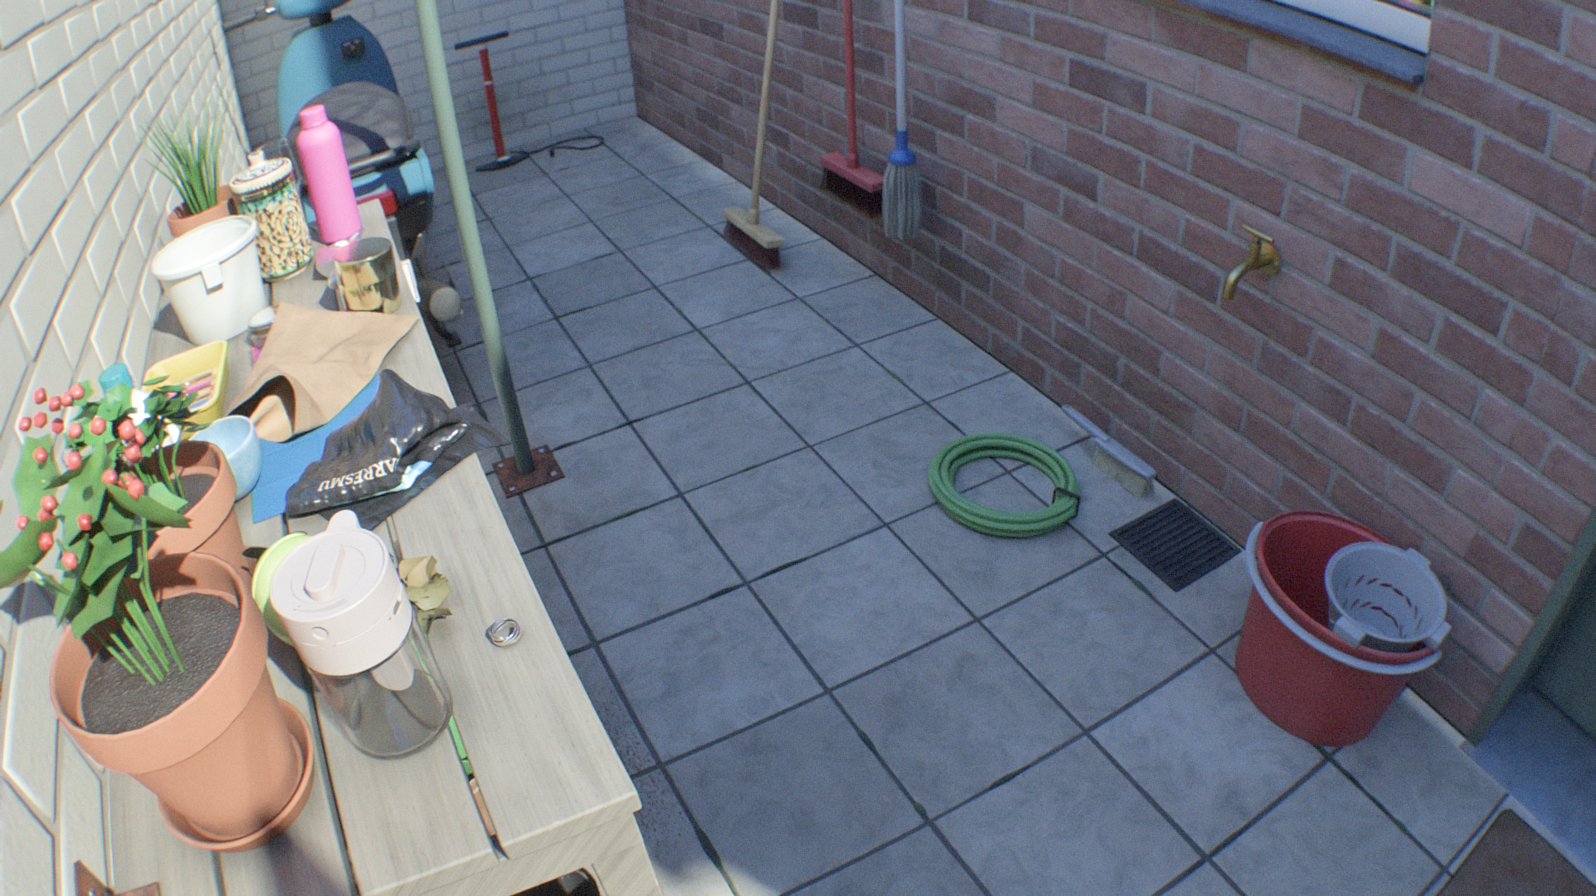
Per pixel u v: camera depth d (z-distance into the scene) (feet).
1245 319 5.329
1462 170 3.629
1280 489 5.495
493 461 7.179
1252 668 4.893
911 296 8.803
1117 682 5.190
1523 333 3.596
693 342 8.378
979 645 5.501
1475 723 4.390
